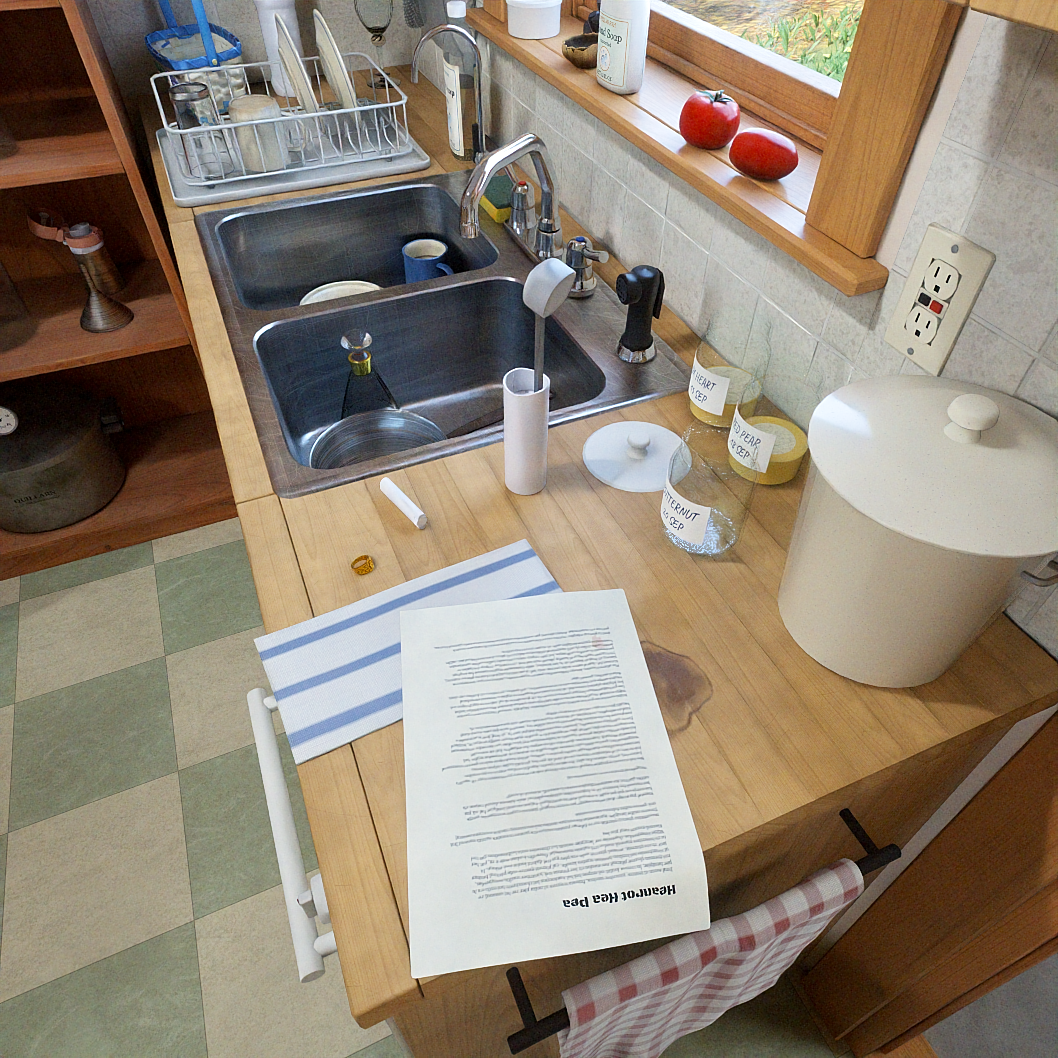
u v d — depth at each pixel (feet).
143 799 4.994
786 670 2.149
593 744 1.990
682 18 3.632
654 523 2.550
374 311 3.571
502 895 1.734
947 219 2.094
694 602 2.317
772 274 2.807
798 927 2.166
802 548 2.011
